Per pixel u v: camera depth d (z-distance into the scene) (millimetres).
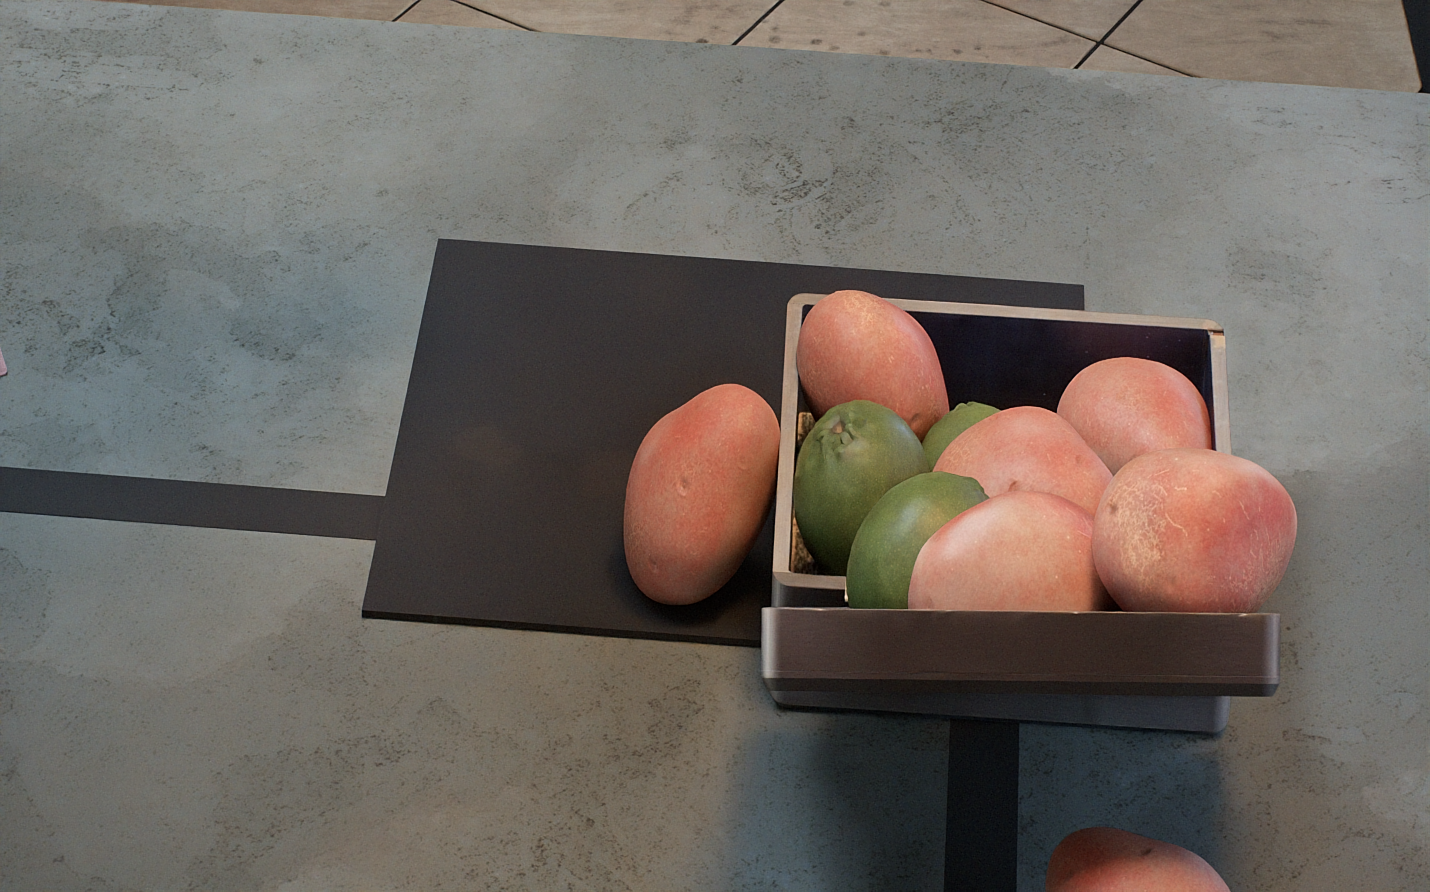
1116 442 1840
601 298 2037
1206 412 1864
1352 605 1872
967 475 1760
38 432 1944
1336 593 1878
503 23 4138
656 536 1823
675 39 4124
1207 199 2130
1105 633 1590
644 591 1844
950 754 1783
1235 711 1811
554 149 2148
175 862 1715
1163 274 2075
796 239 2090
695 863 1724
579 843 1732
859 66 2222
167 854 1719
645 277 2052
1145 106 2199
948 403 1920
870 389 1829
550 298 2036
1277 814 1759
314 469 1928
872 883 1718
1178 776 1777
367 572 1869
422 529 1889
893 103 2193
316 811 1742
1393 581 1887
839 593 1768
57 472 1920
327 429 1953
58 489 1910
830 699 1797
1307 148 2171
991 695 1791
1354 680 1831
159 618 1839
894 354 1830
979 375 1911
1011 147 2163
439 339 2006
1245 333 2037
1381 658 1843
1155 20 4180
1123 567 1632
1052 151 2161
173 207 2096
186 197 2103
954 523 1659
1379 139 2180
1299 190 2139
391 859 1721
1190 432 1834
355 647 1828
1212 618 1589
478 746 1778
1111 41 4145
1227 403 1856
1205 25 4175
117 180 2113
